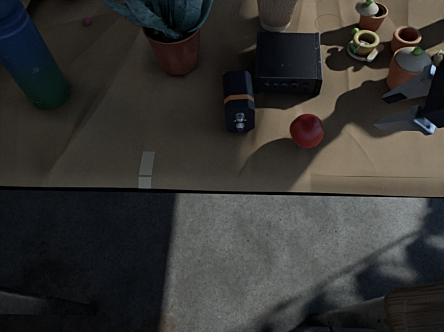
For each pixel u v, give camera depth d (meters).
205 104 0.777
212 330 1.387
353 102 0.763
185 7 0.706
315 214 1.602
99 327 1.409
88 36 0.901
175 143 0.731
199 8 0.672
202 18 0.730
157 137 0.740
